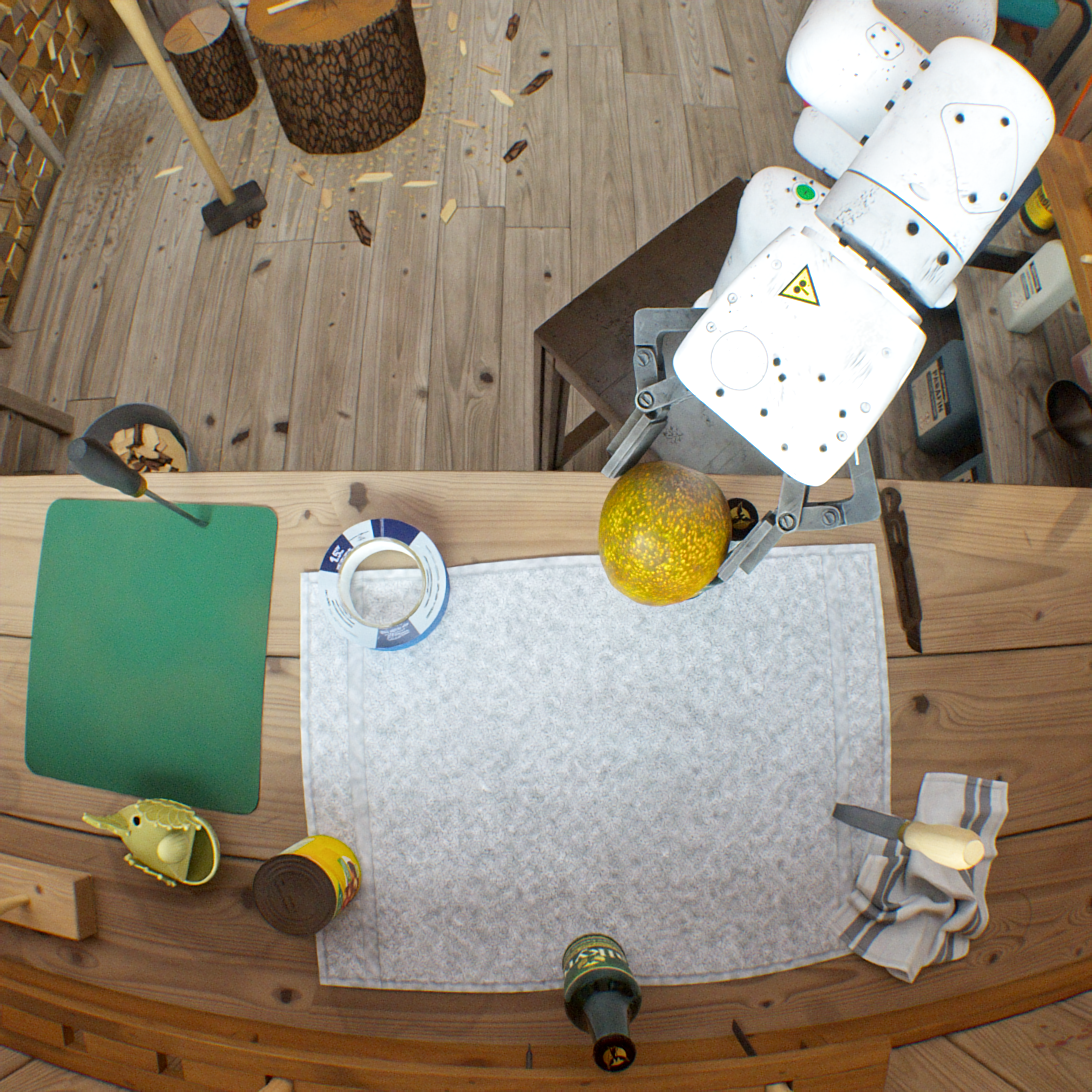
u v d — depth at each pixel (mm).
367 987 667
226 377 1747
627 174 1864
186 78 1742
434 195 1850
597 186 1855
